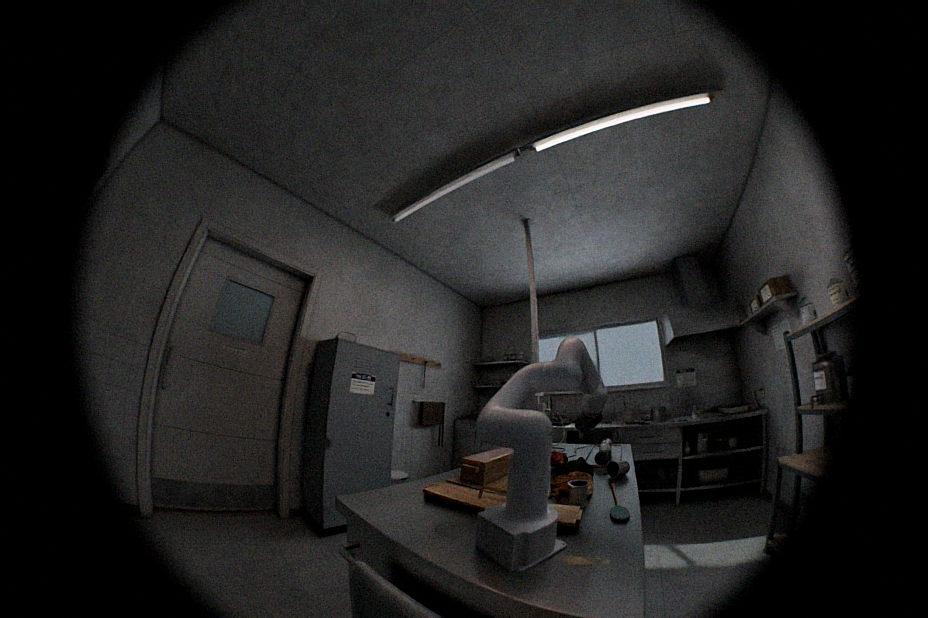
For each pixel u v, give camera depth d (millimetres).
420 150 1426
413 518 437
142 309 726
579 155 1347
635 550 252
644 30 501
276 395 1536
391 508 472
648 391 2317
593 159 1353
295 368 1604
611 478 656
